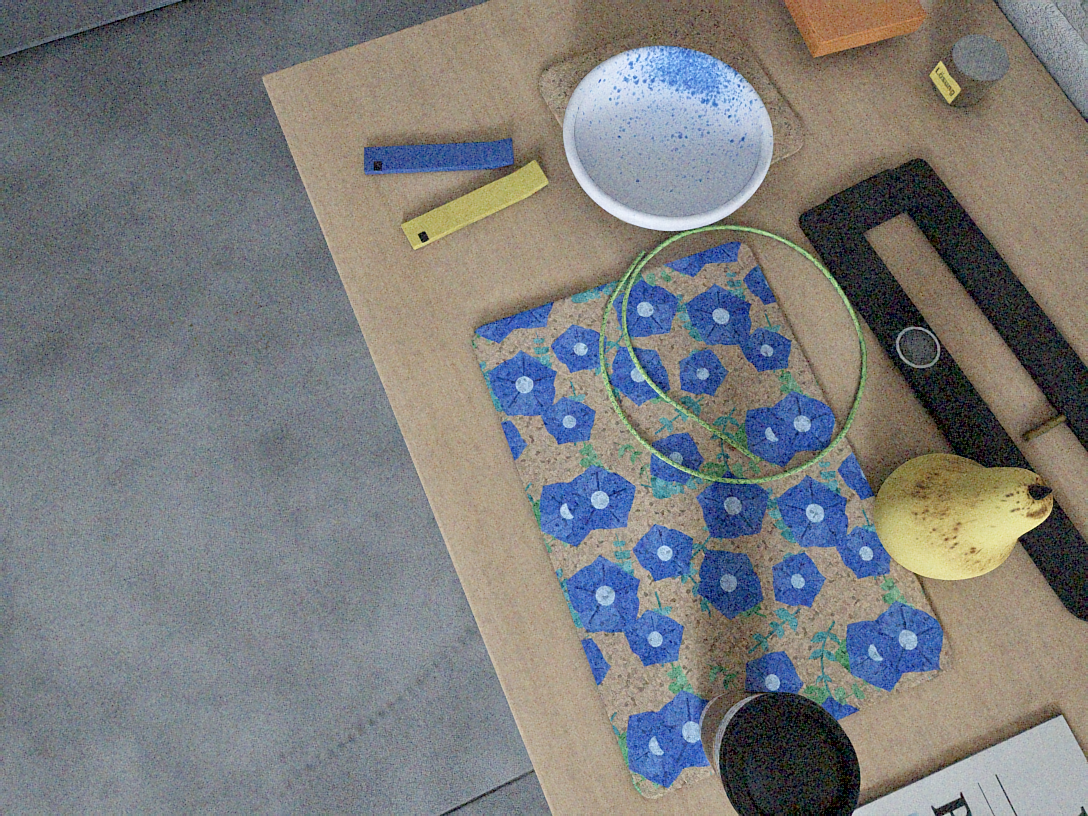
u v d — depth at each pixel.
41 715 1.210
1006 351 0.491
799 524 0.450
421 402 0.471
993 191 0.528
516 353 0.479
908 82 0.555
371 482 1.336
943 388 0.475
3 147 1.526
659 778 0.406
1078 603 0.437
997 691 0.428
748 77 0.548
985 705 0.425
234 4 1.649
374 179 0.519
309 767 1.196
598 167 0.510
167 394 1.377
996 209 0.524
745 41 0.563
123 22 1.627
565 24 0.564
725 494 0.454
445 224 0.504
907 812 0.405
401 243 0.505
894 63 0.560
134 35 1.617
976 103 0.551
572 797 0.406
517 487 0.457
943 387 0.475
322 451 1.351
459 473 0.458
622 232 0.511
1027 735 0.418
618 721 0.414
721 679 0.422
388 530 1.312
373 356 0.480
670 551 0.443
